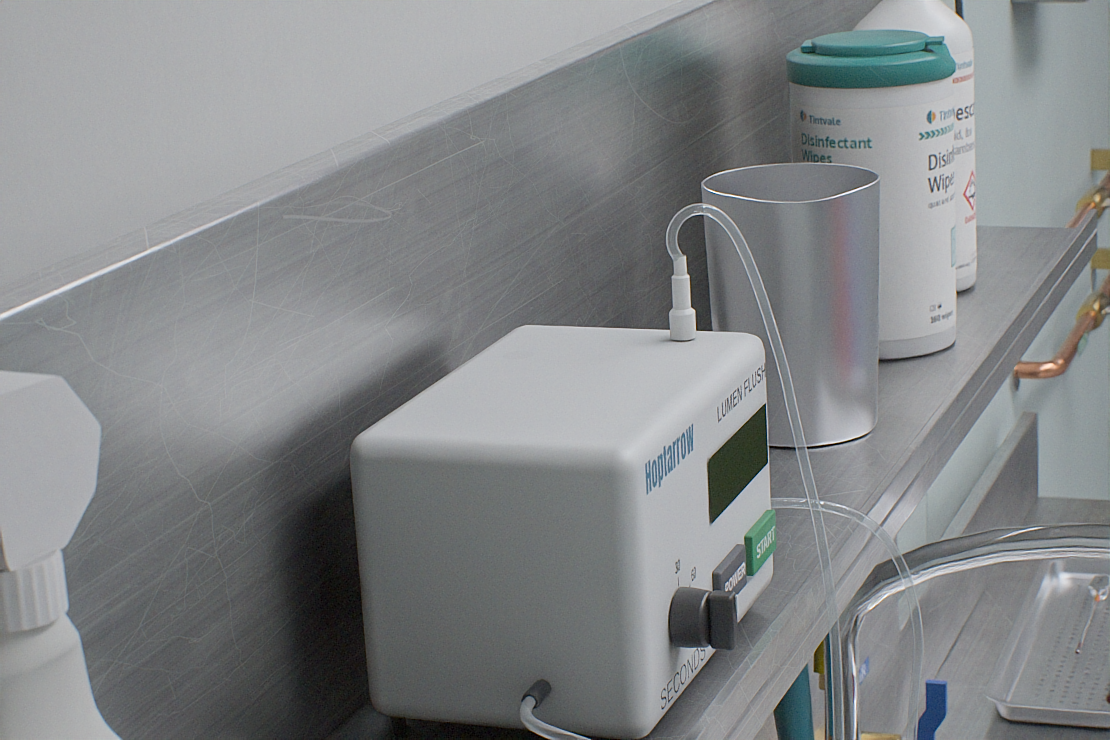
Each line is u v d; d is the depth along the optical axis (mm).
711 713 1024
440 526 1020
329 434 1056
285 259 1011
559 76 1296
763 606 1182
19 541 691
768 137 1671
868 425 1441
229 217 966
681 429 1039
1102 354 3544
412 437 1022
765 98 1661
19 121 932
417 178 1131
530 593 1013
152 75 1022
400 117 1254
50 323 848
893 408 1493
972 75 1741
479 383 1094
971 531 2449
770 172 1480
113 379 888
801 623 1145
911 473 1352
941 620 2329
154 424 917
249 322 984
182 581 941
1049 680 2287
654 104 1443
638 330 1170
